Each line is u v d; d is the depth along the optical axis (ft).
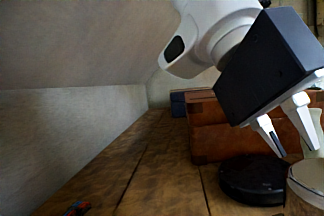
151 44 2.917
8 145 0.954
